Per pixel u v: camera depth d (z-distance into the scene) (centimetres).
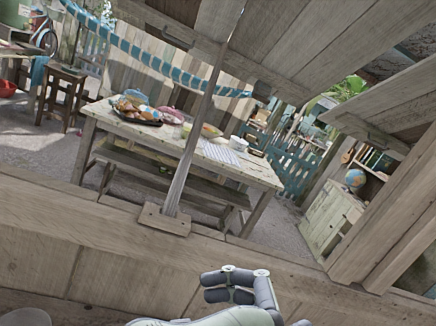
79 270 48.1
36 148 228.3
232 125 472.1
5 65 255.9
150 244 43.1
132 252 43.4
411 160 45.7
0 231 43.0
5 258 45.4
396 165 258.1
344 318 62.6
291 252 265.6
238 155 226.1
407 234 51.4
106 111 176.9
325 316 61.5
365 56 70.6
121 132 177.9
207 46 84.5
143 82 424.0
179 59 416.3
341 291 53.1
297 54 77.9
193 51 92.2
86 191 43.2
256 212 215.9
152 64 279.4
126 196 224.5
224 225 223.9
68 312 48.3
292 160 373.5
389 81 76.6
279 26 70.0
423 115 86.4
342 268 51.4
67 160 233.1
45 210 38.5
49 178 41.9
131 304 53.3
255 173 203.4
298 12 64.1
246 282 22.8
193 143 54.7
